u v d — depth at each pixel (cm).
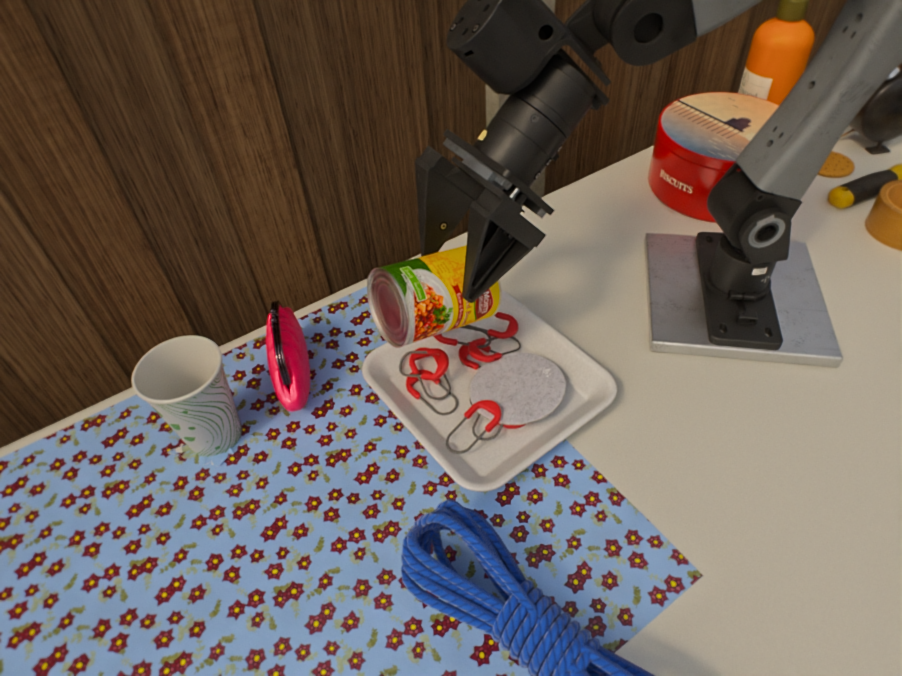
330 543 57.3
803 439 62.6
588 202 91.3
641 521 57.4
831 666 48.7
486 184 50.8
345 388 69.6
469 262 54.0
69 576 56.3
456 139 55.0
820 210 87.5
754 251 65.8
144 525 59.4
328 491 60.9
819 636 50.2
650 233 83.2
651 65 103.6
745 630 50.8
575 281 79.9
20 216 63.3
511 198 50.0
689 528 56.8
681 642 50.4
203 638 52.2
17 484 63.1
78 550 58.0
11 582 56.2
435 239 61.1
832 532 56.0
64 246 67.4
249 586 55.0
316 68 71.7
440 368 65.7
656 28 49.8
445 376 68.3
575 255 83.4
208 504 60.6
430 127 85.7
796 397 66.1
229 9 62.9
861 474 59.7
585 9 52.5
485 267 55.8
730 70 117.0
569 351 68.6
